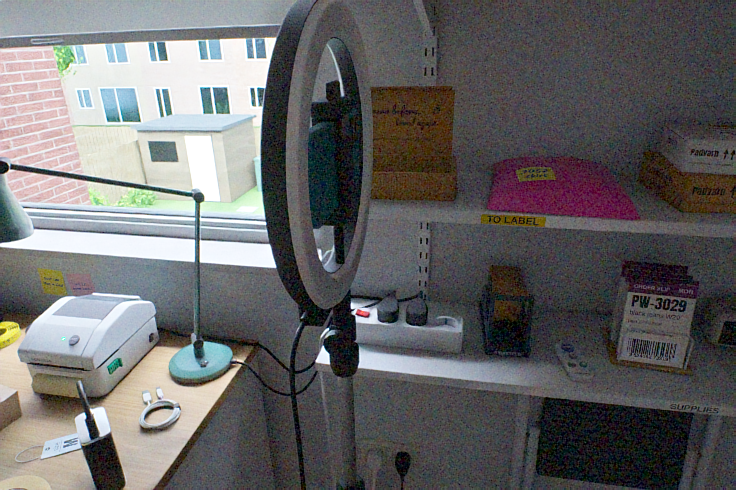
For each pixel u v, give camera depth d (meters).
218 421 0.939
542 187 0.650
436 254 0.974
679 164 0.644
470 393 1.093
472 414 1.116
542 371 0.780
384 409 1.164
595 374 0.769
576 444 1.019
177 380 0.964
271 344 1.156
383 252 0.997
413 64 0.839
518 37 0.788
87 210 1.264
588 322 0.911
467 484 1.207
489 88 0.829
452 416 1.130
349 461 0.547
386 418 1.175
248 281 1.097
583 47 0.774
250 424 1.093
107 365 0.922
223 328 1.168
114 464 0.707
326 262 0.477
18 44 0.998
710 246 0.856
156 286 1.159
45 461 0.782
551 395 0.746
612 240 0.889
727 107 0.764
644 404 0.718
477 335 0.880
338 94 0.398
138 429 0.848
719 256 0.859
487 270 0.965
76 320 0.940
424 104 0.749
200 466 0.879
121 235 1.228
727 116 0.769
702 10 0.720
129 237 1.214
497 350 0.814
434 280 0.998
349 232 0.491
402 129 0.775
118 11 0.933
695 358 0.800
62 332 0.921
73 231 1.263
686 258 0.873
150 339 1.052
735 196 0.618
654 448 0.986
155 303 1.182
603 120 0.811
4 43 1.004
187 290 1.144
